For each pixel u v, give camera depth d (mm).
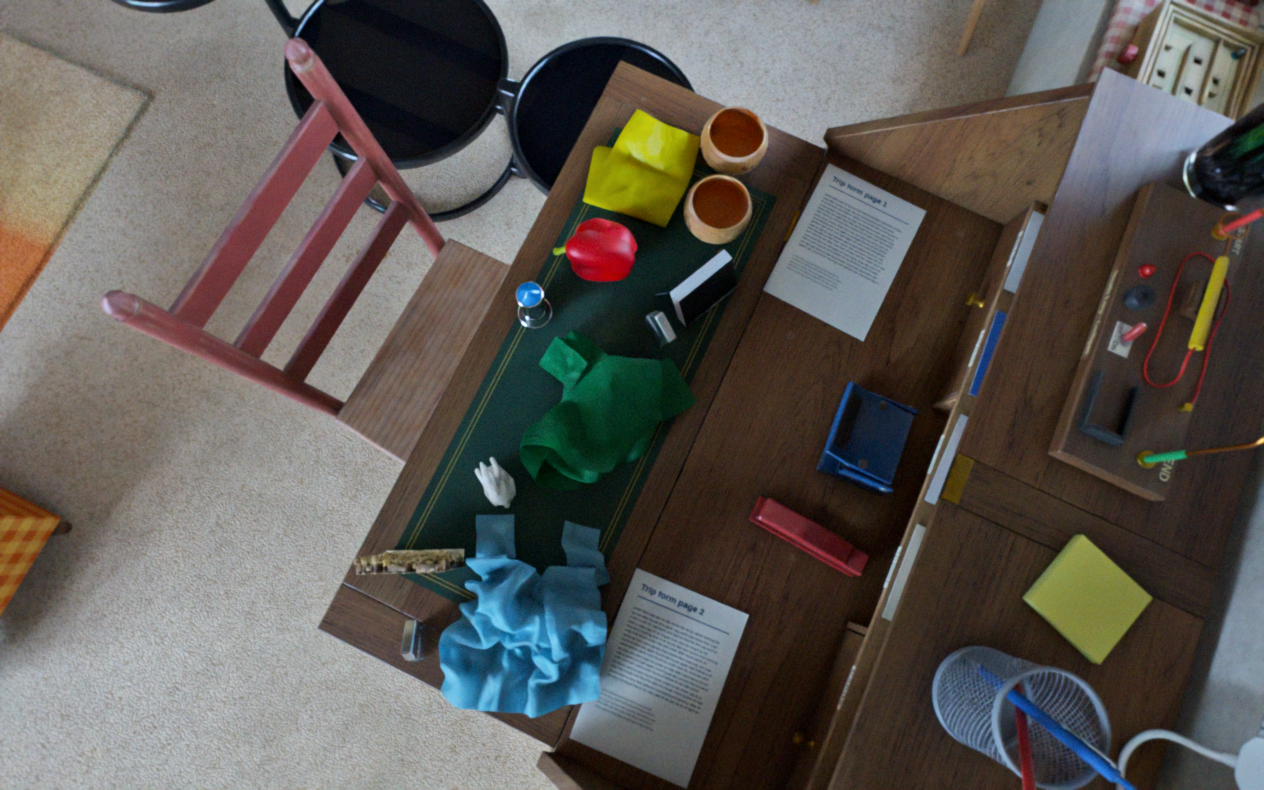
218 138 1768
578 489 861
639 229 927
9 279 1678
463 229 1736
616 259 852
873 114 1820
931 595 595
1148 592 600
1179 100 691
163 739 1501
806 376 894
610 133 954
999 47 1866
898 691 580
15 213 1711
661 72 1444
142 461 1611
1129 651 590
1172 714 581
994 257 916
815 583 846
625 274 879
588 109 1424
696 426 879
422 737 1513
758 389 890
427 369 1207
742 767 805
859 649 774
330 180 1753
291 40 784
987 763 571
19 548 1419
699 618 834
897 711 577
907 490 870
